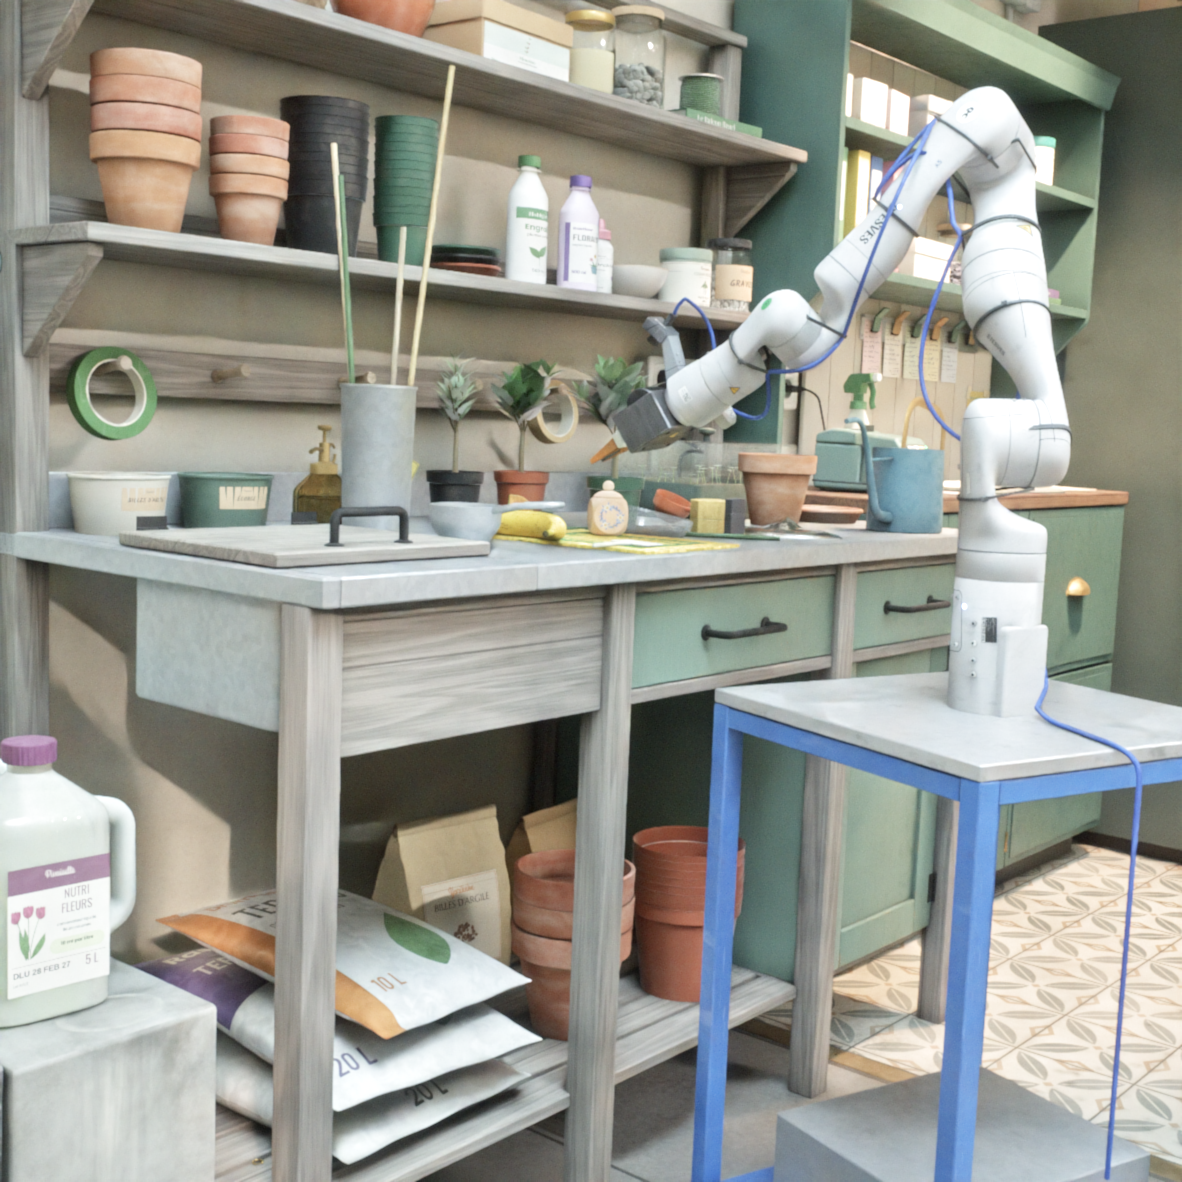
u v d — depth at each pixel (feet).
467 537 6.041
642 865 7.379
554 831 8.055
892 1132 5.538
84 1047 4.690
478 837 7.633
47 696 6.185
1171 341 11.895
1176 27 11.729
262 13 6.108
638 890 7.413
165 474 6.287
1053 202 11.713
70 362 6.208
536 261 7.699
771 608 6.982
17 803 4.789
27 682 6.111
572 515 8.414
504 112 7.913
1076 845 12.620
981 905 4.518
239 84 6.850
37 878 4.780
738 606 6.777
